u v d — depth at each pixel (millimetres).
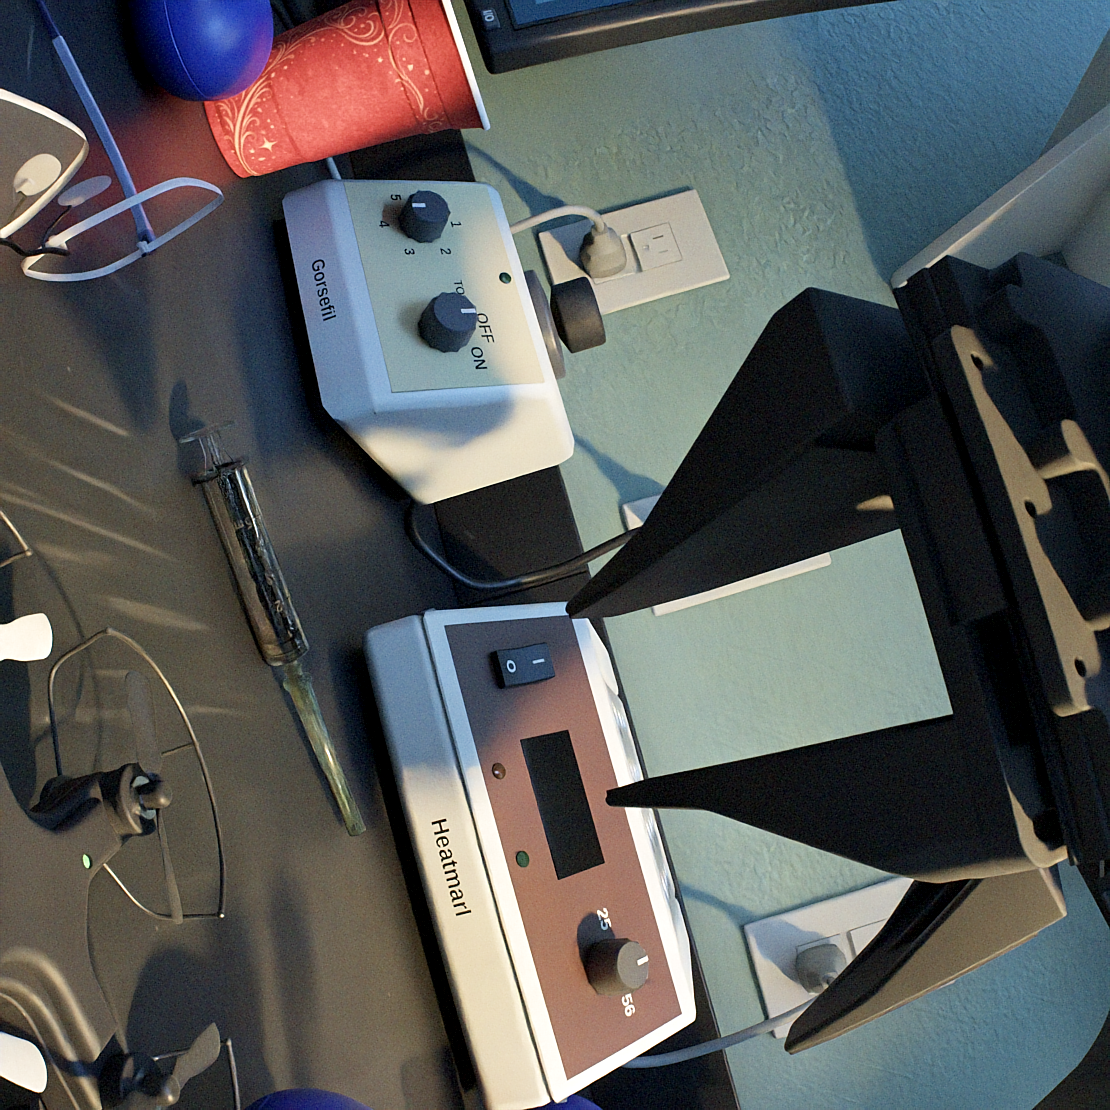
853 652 640
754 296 695
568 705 406
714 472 154
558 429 499
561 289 502
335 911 280
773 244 701
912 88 714
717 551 170
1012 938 204
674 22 561
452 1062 339
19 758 156
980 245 631
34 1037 112
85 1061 115
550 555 658
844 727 631
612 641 660
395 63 361
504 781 368
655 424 685
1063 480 118
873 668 636
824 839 135
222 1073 186
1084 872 243
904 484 123
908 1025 589
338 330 418
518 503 667
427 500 547
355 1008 269
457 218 458
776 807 143
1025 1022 579
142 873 184
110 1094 115
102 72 269
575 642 423
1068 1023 575
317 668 334
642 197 720
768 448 144
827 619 646
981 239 622
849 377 132
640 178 724
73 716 177
